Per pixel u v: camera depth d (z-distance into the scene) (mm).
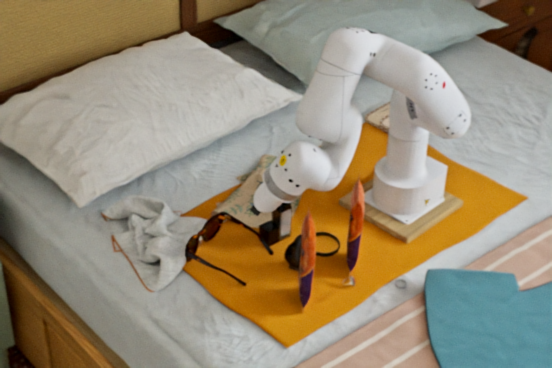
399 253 2157
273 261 2131
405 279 2100
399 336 1940
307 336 1965
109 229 2216
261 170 2352
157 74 2425
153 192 2320
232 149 2461
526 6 3180
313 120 1894
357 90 2682
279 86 2549
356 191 2017
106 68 2442
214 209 2266
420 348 1915
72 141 2256
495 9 3096
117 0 2645
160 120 2319
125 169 2242
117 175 2228
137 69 2433
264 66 2777
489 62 2809
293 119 2573
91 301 2169
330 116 1895
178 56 2528
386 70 1910
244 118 2427
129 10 2683
